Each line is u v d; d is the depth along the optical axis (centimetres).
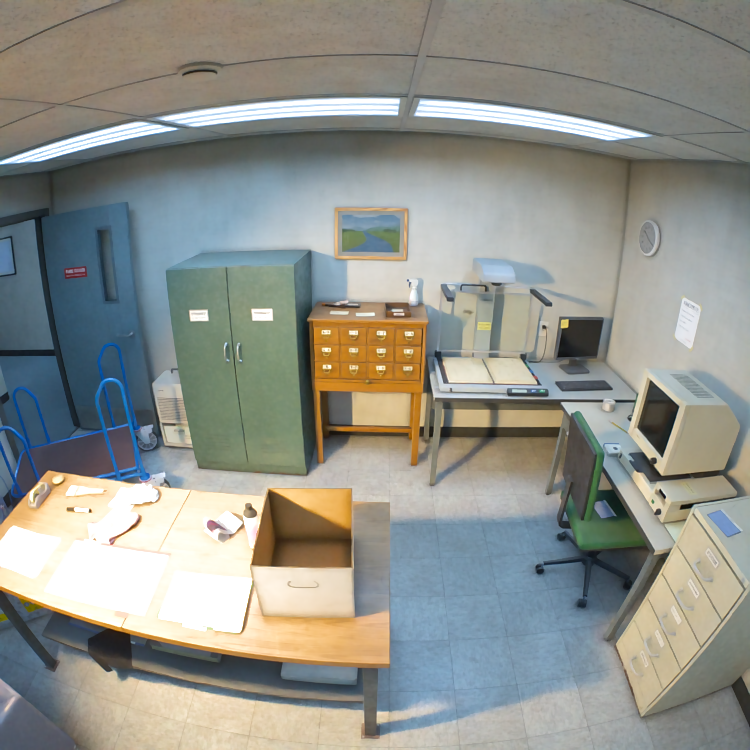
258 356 291.6
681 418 168.1
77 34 57.7
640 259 289.6
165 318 345.7
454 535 276.2
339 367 314.1
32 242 477.2
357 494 314.2
